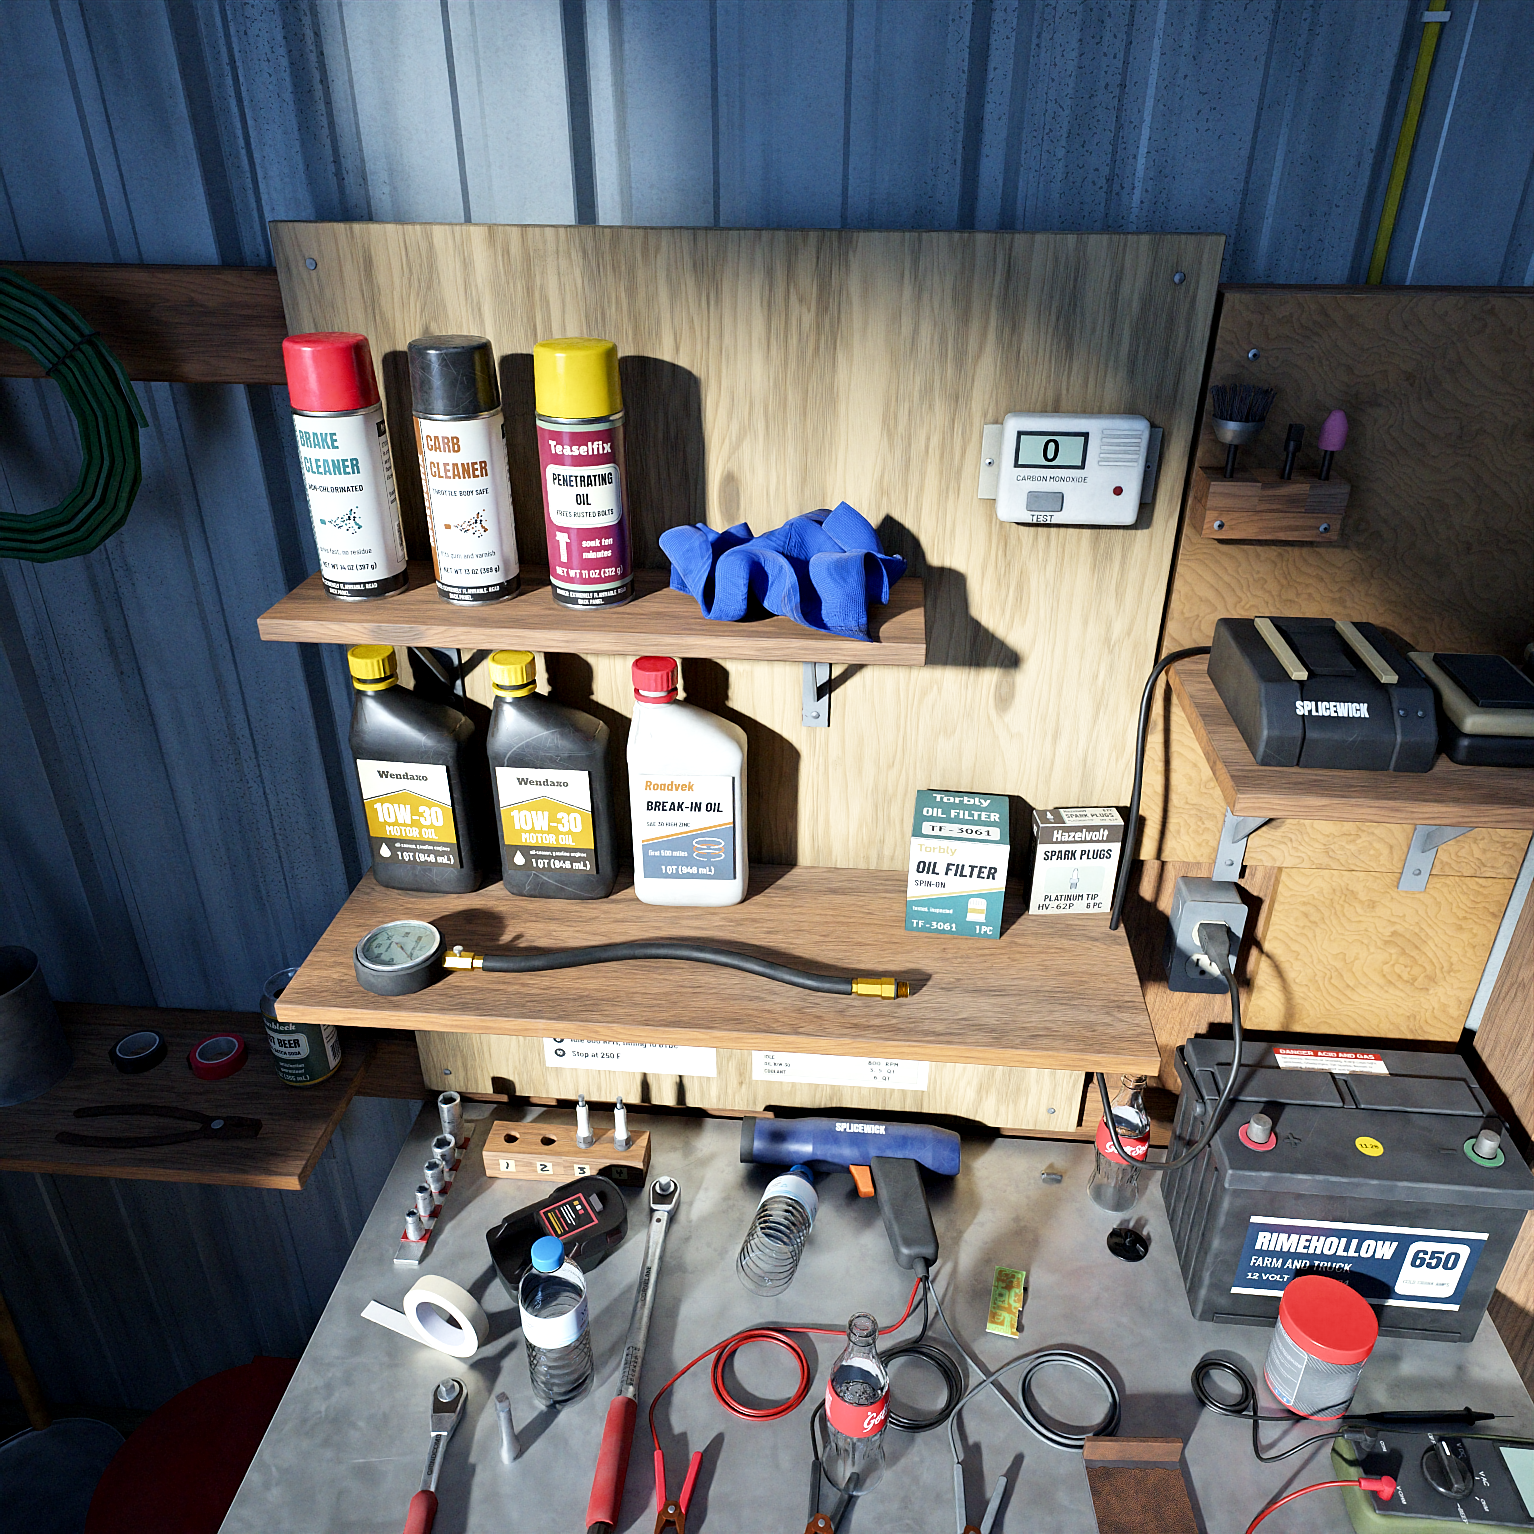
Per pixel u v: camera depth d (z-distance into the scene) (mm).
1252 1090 1123
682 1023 982
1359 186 919
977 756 1115
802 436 989
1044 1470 1019
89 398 978
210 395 1070
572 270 943
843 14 894
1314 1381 1034
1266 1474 1018
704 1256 1205
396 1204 1260
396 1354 1110
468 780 1094
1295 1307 1044
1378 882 1143
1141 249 902
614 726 1132
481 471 922
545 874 1116
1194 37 882
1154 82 898
